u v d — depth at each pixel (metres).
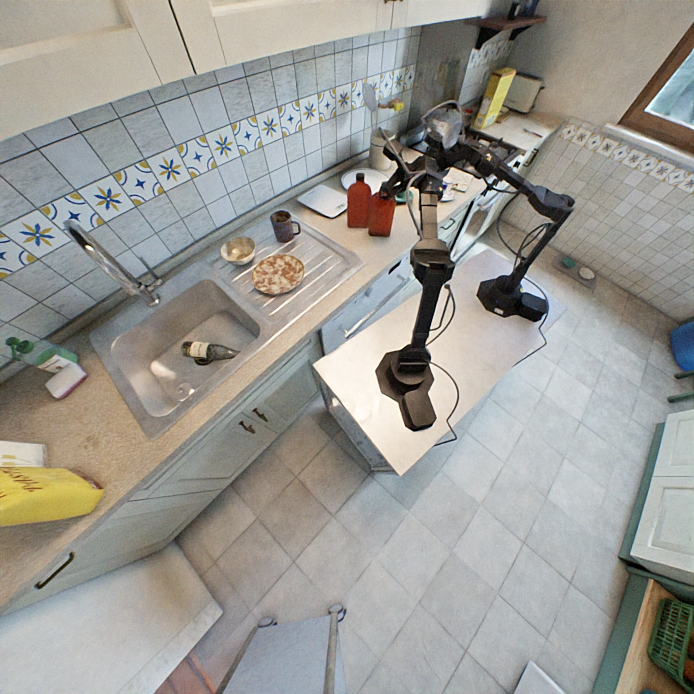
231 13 0.384
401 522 1.299
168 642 0.804
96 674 0.592
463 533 1.275
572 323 1.915
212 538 1.241
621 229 1.855
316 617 1.105
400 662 1.032
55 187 0.547
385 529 1.283
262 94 0.755
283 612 1.110
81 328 0.777
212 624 1.000
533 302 0.995
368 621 1.101
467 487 1.380
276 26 0.440
